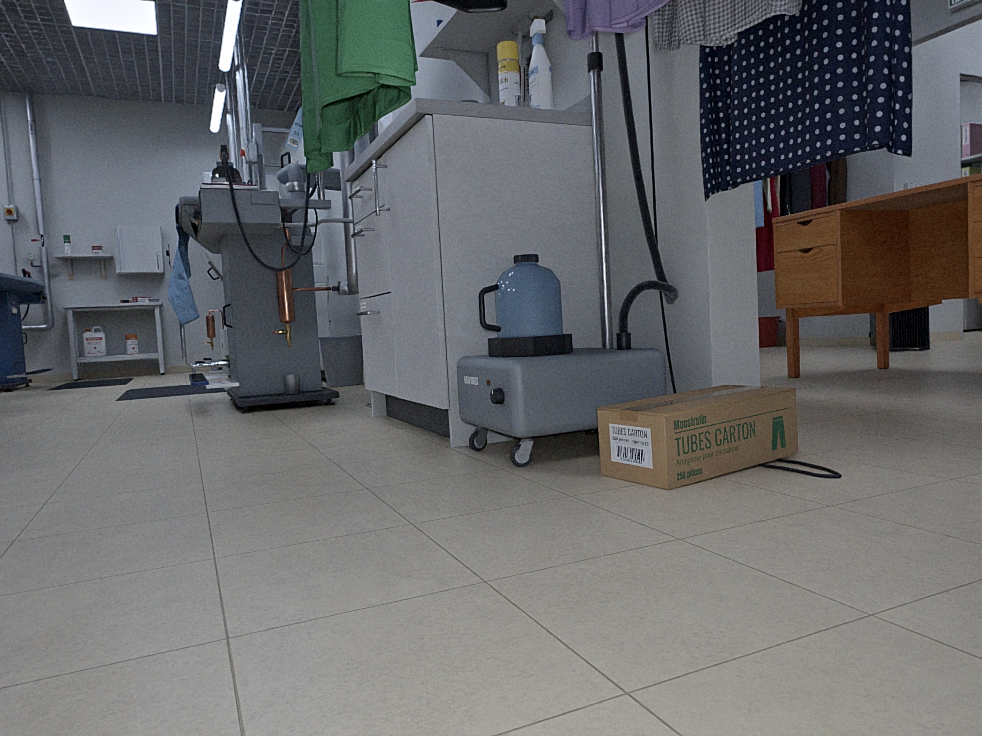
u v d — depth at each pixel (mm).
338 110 1162
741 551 920
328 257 5595
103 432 2562
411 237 1945
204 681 649
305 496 1370
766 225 5007
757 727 530
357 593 847
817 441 1644
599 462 1540
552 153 1920
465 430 1841
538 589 828
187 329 7249
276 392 3113
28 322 6673
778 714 546
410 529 1105
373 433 2165
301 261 3138
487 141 1839
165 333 7165
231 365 3367
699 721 542
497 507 1209
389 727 557
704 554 916
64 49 5767
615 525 1066
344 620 769
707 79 1541
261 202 2576
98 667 689
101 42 5618
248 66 6267
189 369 7263
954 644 641
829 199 5208
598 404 1555
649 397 1612
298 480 1525
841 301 2861
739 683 594
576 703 577
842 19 1253
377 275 2301
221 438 2238
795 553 902
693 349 1696
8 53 5777
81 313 6851
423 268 1872
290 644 717
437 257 1794
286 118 7584
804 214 2999
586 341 1986
